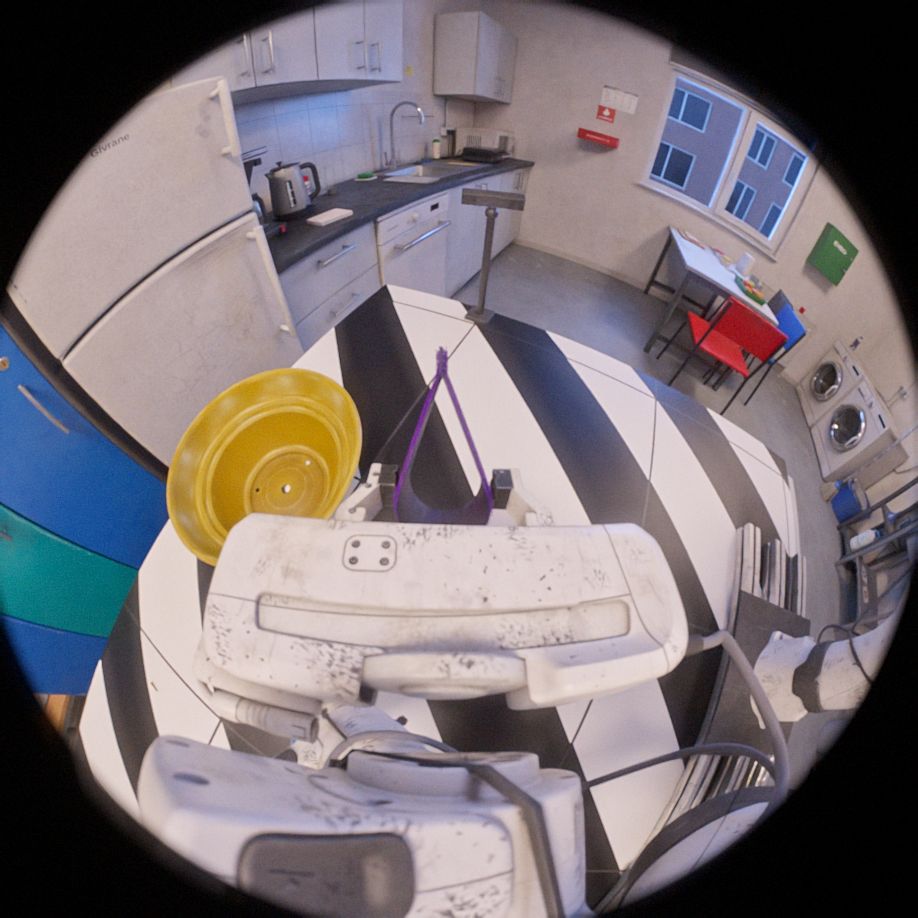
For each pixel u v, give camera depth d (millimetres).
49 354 390
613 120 1277
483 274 622
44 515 308
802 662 210
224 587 97
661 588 102
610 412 600
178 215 338
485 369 641
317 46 346
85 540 437
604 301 2220
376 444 541
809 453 1582
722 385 1837
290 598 102
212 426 429
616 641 91
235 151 318
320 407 473
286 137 766
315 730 81
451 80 1061
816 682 162
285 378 459
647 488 516
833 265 907
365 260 1023
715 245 1681
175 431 581
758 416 1716
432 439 550
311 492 486
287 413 485
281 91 496
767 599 380
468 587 109
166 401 528
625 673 75
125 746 204
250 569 105
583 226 2247
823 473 1445
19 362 185
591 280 2402
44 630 272
